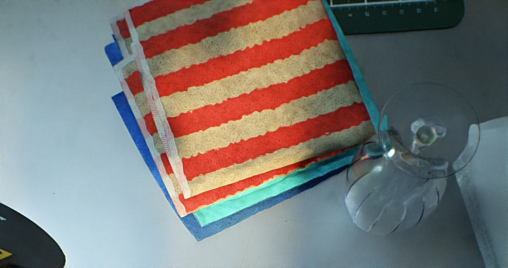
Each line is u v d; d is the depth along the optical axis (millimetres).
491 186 614
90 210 662
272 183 650
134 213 662
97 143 673
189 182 640
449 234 656
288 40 662
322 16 658
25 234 366
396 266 652
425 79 681
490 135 620
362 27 688
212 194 642
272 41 663
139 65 665
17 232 363
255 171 640
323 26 656
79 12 695
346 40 672
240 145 647
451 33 689
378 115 661
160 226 659
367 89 666
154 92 657
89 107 679
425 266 651
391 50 687
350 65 663
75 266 654
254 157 643
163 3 682
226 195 643
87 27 693
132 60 671
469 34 689
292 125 650
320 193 664
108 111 678
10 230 361
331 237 657
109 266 654
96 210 662
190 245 656
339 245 655
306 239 656
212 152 646
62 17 695
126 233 659
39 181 667
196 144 648
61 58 688
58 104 680
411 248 654
